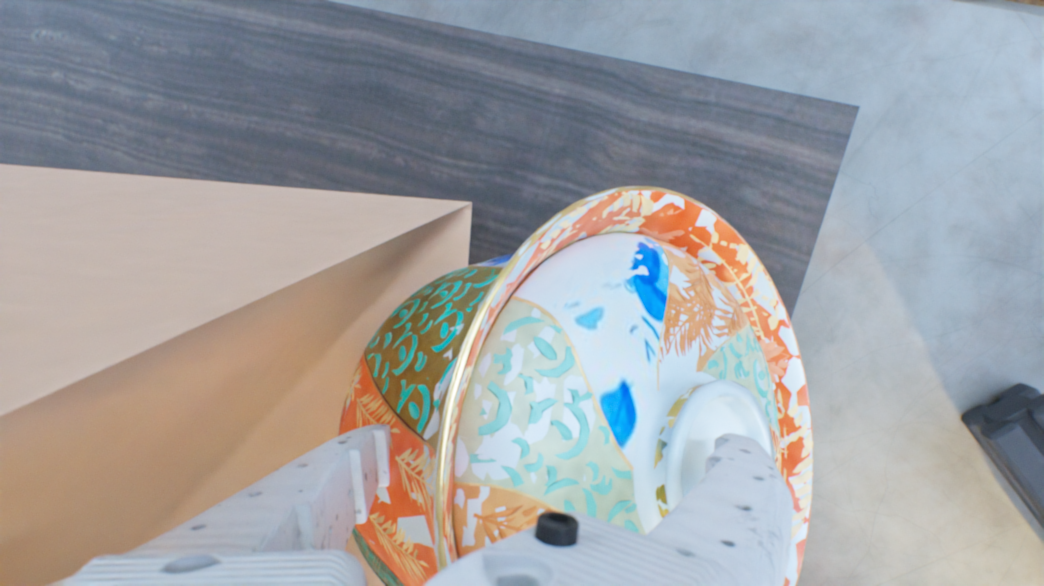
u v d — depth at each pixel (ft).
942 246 0.607
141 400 0.340
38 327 0.294
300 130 0.729
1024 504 0.619
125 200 0.612
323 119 0.721
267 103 0.734
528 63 0.662
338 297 0.526
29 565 0.414
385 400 0.415
